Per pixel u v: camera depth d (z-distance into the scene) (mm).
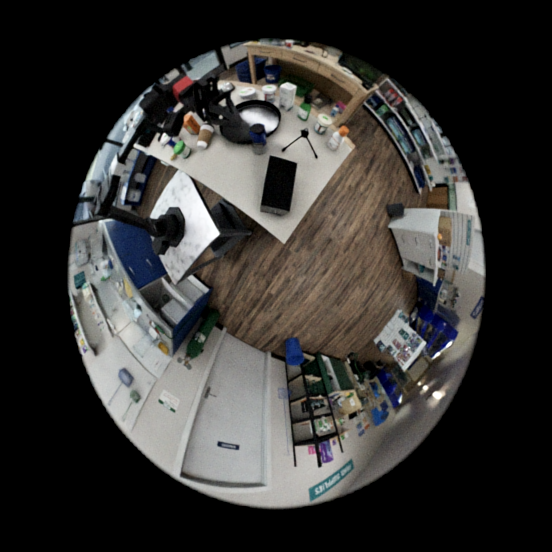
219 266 1350
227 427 542
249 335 1732
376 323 1891
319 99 435
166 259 460
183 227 413
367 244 1317
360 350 2189
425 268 886
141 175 583
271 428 706
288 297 1521
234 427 579
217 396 801
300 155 310
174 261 468
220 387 920
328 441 490
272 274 1410
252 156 306
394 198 1048
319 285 1484
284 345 1839
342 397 1280
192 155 267
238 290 1463
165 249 434
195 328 1254
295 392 1376
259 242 1283
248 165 319
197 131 209
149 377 363
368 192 1071
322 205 1162
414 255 923
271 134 271
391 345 1565
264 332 1715
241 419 706
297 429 778
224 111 80
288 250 1324
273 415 884
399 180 908
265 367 1582
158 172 778
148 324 573
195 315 1140
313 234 1272
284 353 1922
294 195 365
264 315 1603
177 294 916
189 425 312
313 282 1466
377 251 1352
